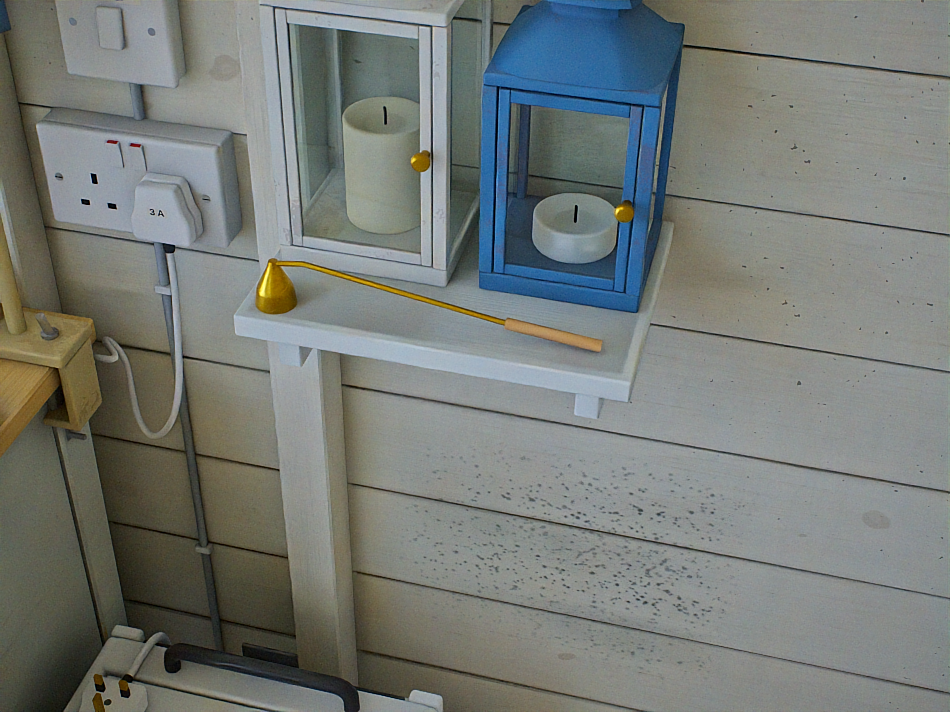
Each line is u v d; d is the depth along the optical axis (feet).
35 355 3.362
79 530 3.816
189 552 4.263
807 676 3.887
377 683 4.416
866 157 2.894
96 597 3.992
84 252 3.623
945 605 3.591
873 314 3.121
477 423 3.629
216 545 4.209
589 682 4.146
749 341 3.253
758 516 3.572
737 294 3.182
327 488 3.716
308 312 2.798
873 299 3.097
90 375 3.516
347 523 3.965
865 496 3.441
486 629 4.121
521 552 3.880
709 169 3.005
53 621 3.764
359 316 2.790
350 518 3.978
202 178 3.245
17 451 3.417
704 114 2.930
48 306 3.689
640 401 3.444
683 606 3.843
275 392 3.546
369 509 3.934
